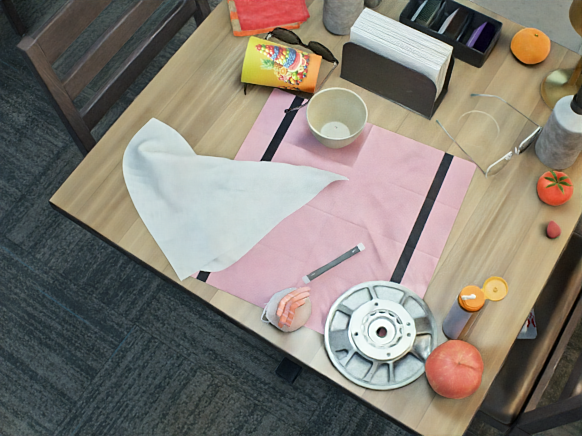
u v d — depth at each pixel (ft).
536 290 3.963
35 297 6.617
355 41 4.244
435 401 3.730
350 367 3.788
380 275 4.012
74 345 6.428
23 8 8.009
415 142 4.349
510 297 3.950
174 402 6.212
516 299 3.945
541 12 6.194
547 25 6.269
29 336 6.467
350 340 3.796
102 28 7.861
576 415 3.898
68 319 6.527
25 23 7.919
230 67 4.597
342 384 3.776
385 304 3.847
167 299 6.592
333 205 4.189
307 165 4.298
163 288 6.635
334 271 4.027
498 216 4.148
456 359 3.574
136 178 4.277
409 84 4.247
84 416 6.171
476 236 4.100
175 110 4.474
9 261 6.766
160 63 7.652
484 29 4.533
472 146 4.337
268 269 4.038
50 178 7.117
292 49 4.371
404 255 4.058
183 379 6.293
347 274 4.018
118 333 6.469
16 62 7.703
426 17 4.543
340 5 4.445
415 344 3.824
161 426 6.130
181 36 7.792
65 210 4.210
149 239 4.127
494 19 4.540
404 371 3.772
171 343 6.425
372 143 4.351
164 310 6.550
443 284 3.988
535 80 4.525
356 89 4.513
